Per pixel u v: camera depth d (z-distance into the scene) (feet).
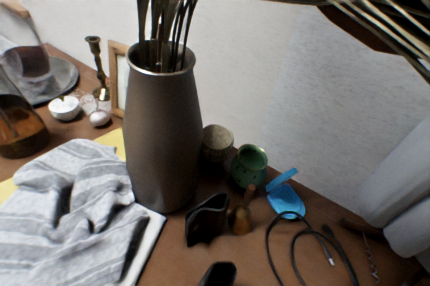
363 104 1.529
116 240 1.306
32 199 1.561
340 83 1.535
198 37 1.932
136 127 1.200
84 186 1.564
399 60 1.334
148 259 1.412
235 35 1.749
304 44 1.529
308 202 1.871
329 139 1.770
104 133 2.101
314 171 1.988
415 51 0.434
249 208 1.587
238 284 1.385
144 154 1.250
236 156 1.810
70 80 2.591
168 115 1.151
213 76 2.050
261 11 1.568
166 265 1.401
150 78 1.044
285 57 1.634
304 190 1.951
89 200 1.554
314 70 1.577
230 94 2.050
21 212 1.490
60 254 1.256
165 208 1.570
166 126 1.175
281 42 1.598
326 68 1.533
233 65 1.886
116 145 1.995
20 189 1.594
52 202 1.420
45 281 1.252
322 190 2.045
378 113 1.513
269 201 1.794
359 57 1.414
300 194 1.916
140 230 1.482
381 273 1.569
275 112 1.898
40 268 1.252
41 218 1.456
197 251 1.482
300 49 1.557
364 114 1.557
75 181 1.566
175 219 1.612
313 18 1.433
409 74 1.344
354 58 1.428
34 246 1.364
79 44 2.925
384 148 1.603
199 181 1.867
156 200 1.498
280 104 1.837
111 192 1.541
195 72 2.138
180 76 1.080
